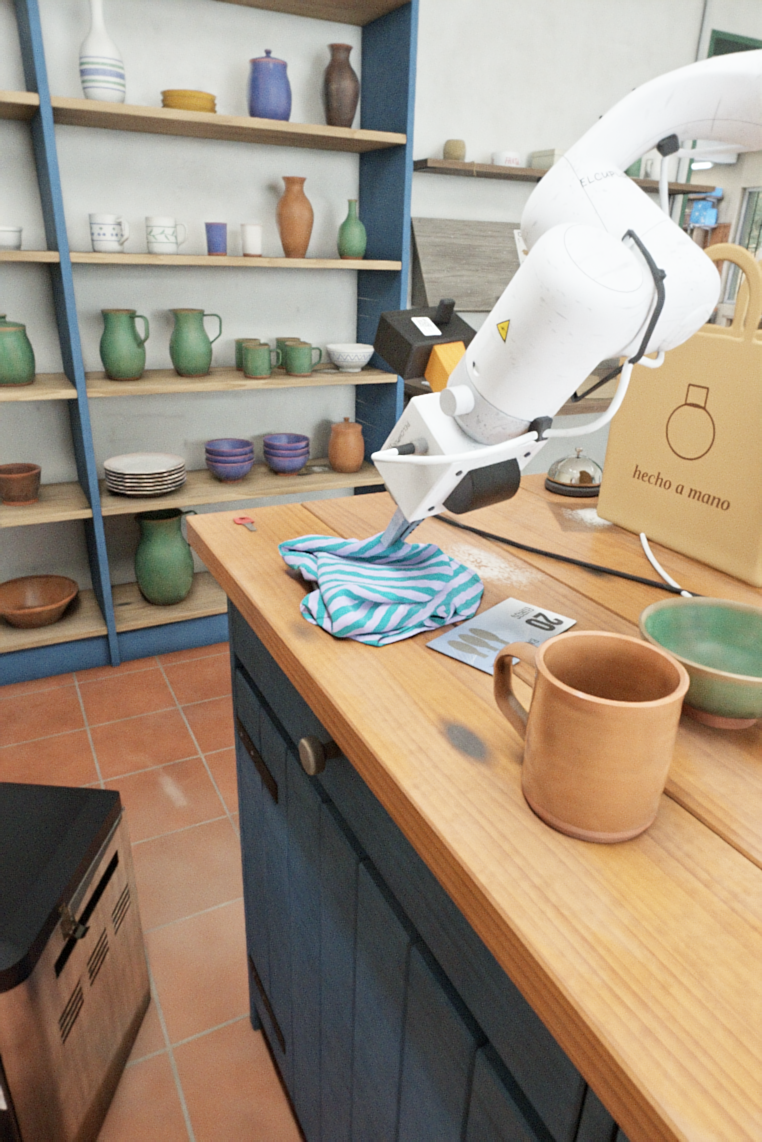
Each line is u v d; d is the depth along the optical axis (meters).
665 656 0.440
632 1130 0.314
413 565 0.710
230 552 0.821
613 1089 0.321
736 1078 0.309
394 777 0.480
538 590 0.753
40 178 1.999
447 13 2.399
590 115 2.762
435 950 0.559
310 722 0.740
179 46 2.103
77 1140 1.042
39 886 0.949
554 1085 0.439
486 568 0.798
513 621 0.682
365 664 0.608
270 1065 1.223
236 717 1.016
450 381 0.524
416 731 0.525
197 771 1.900
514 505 1.007
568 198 0.476
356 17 2.203
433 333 0.558
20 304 2.155
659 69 2.823
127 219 2.200
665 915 0.384
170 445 2.500
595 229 0.442
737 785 0.482
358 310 2.610
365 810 0.643
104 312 2.086
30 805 1.080
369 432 2.682
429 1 2.361
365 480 2.526
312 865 0.811
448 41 2.433
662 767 0.417
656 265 0.445
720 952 0.365
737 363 0.755
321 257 2.501
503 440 0.515
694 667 0.500
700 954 0.364
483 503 0.561
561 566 0.814
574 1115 0.427
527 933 0.372
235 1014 1.303
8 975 0.858
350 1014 0.772
